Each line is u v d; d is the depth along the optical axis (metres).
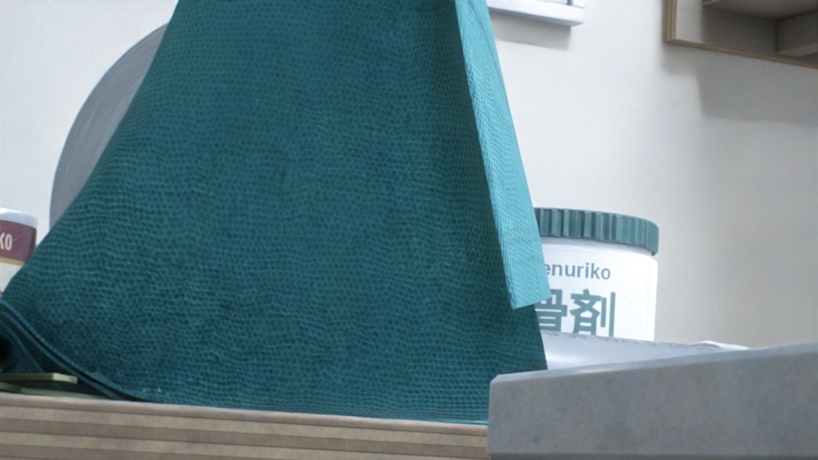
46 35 1.148
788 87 1.398
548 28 1.309
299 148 0.564
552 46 1.309
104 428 0.392
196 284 0.561
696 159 1.356
